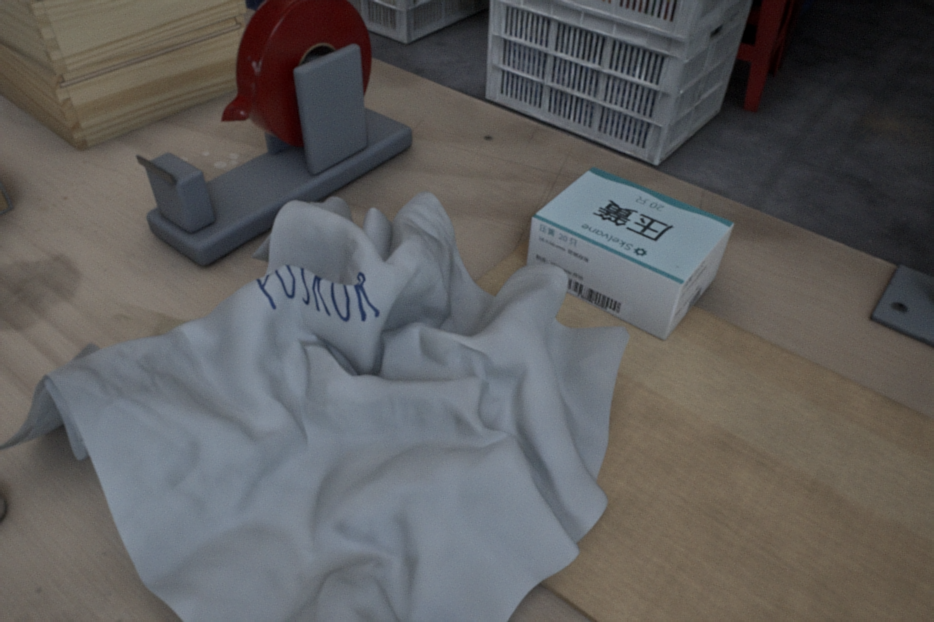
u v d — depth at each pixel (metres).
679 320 0.431
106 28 0.536
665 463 0.360
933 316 0.447
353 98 0.504
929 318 0.446
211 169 0.552
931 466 0.364
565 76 2.018
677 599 0.309
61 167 0.548
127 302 0.441
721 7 1.845
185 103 0.616
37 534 0.327
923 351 0.430
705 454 0.365
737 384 0.400
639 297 0.416
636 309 0.423
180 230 0.460
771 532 0.334
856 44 2.656
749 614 0.305
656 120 1.912
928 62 2.557
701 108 2.095
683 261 0.407
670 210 0.443
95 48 0.537
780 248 0.501
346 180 0.531
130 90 0.573
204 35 0.600
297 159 0.525
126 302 0.441
